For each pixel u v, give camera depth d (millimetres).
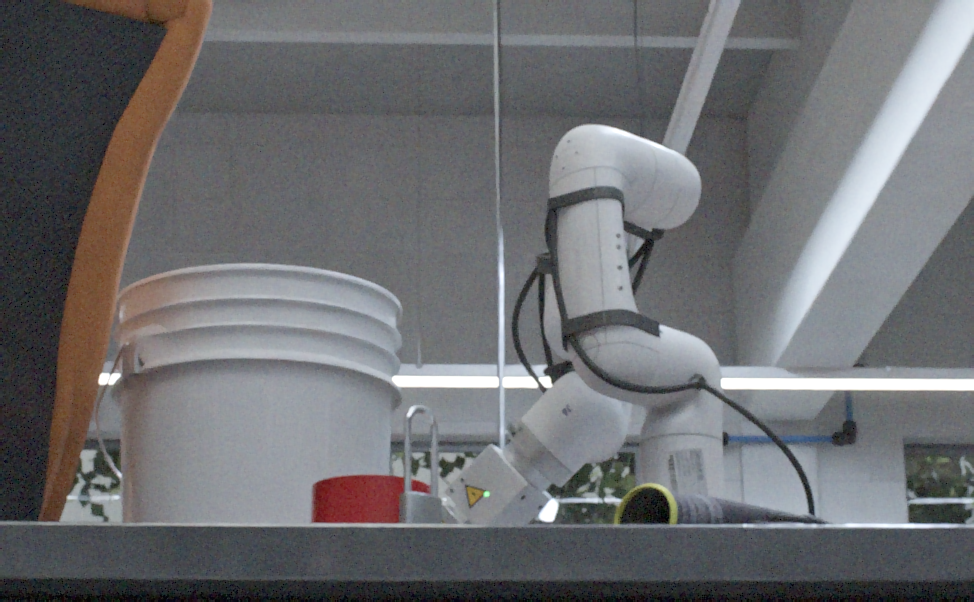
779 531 1901
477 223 10720
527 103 10747
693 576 1887
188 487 2409
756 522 2036
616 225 2332
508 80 10496
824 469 10469
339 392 2459
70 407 2389
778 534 1900
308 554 1875
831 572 1893
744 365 10368
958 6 6711
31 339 2362
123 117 2378
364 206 10716
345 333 2473
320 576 1871
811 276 8862
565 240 2349
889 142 7578
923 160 7478
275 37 9538
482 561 1881
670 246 10738
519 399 10489
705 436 2341
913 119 7252
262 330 2441
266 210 10685
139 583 1879
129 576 1863
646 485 2019
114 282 2395
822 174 8668
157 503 2425
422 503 2005
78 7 2328
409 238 10682
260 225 10663
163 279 2483
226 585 1888
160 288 2483
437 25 9527
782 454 10416
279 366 2435
